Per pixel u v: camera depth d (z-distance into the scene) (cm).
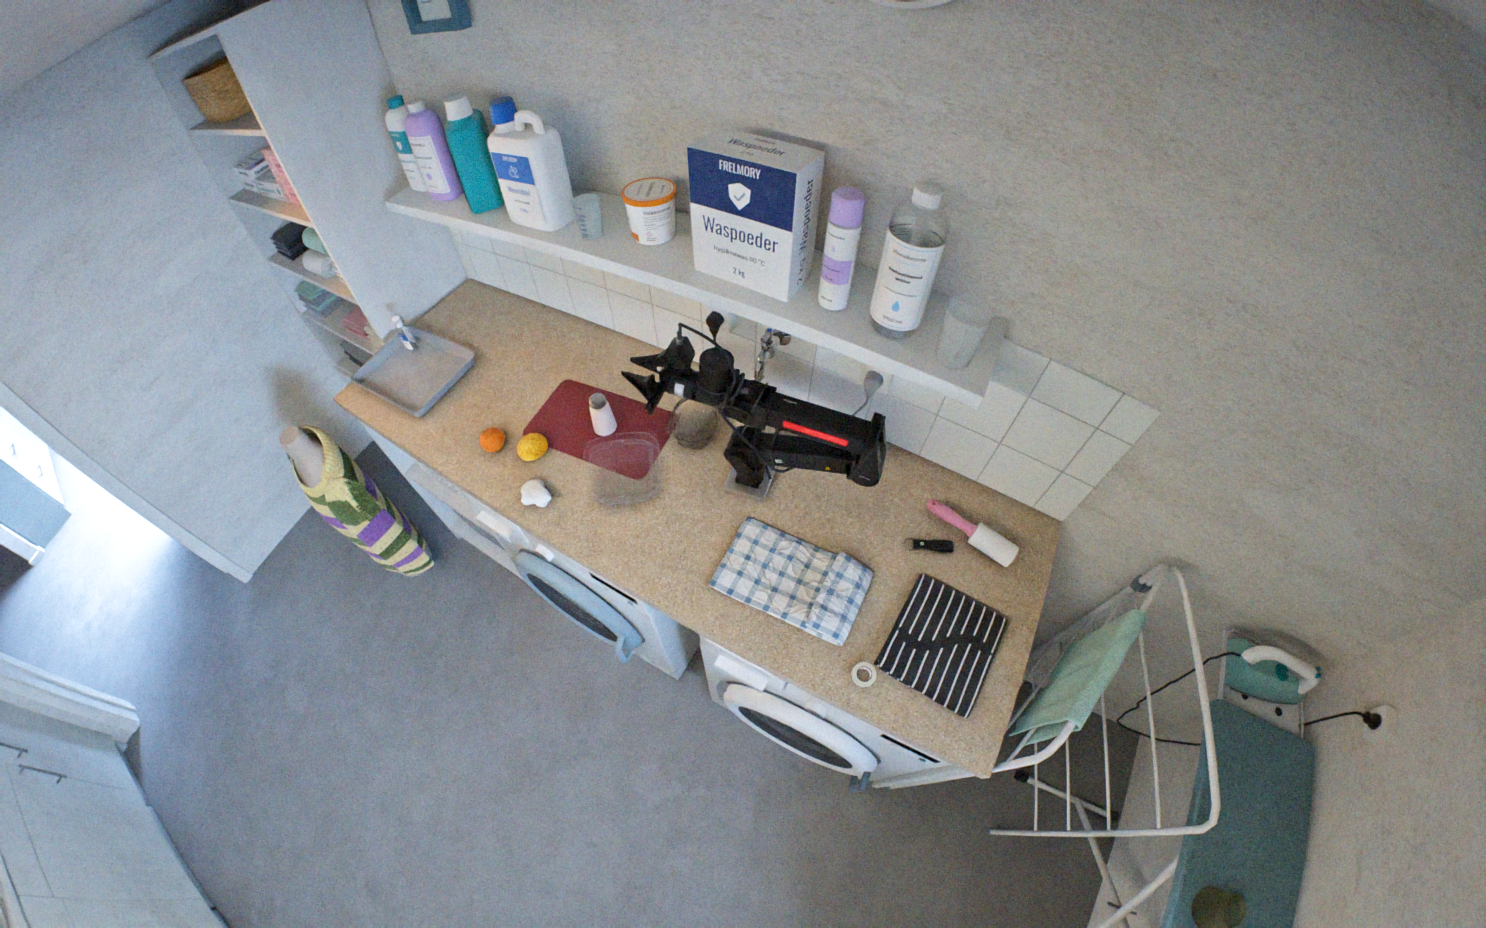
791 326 86.8
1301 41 33.4
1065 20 48.5
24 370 95.4
